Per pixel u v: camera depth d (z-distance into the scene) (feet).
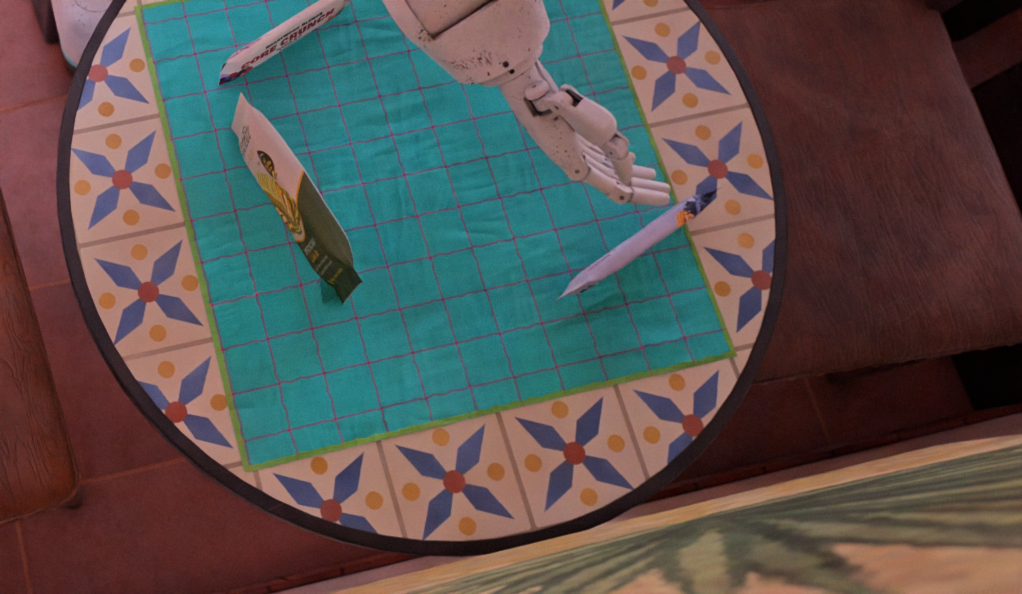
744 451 5.341
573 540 2.526
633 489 2.894
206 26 3.261
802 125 4.210
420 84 3.220
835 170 4.167
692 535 2.047
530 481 2.894
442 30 2.624
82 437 5.295
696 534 2.048
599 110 2.542
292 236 3.075
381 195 3.117
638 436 2.935
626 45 3.274
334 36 3.260
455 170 3.143
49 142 5.736
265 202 3.103
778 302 3.049
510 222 3.101
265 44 3.099
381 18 3.281
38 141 5.737
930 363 5.488
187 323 3.000
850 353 3.947
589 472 2.904
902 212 4.121
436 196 3.119
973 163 4.168
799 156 4.172
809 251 4.052
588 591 1.625
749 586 1.337
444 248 3.074
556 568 2.030
